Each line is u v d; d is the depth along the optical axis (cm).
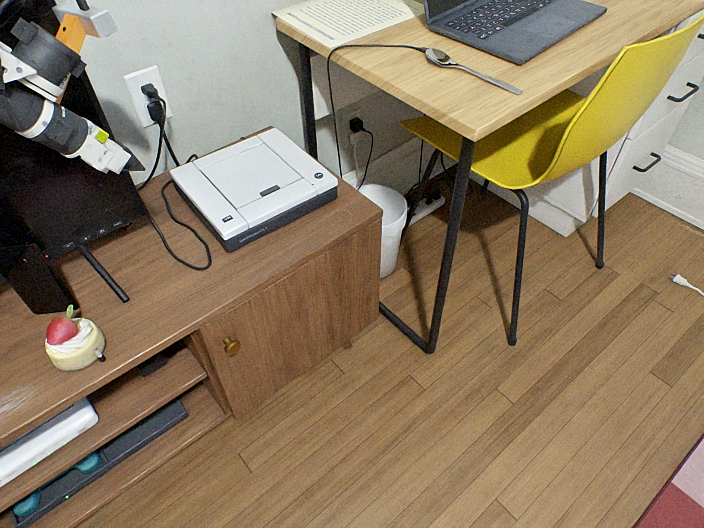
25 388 75.7
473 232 170.4
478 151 124.0
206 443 123.0
